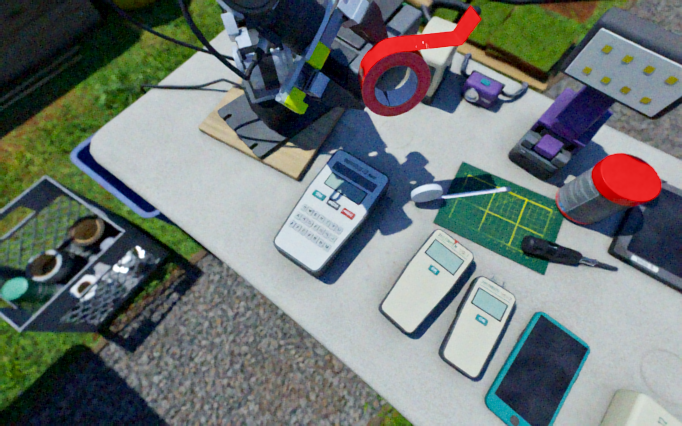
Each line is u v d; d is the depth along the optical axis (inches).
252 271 20.81
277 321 47.42
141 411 43.85
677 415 18.33
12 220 52.96
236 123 23.84
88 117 59.90
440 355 18.62
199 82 26.22
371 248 21.38
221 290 49.17
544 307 20.15
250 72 13.98
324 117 24.52
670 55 15.03
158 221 52.97
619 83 16.90
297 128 23.73
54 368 45.60
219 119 24.37
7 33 58.52
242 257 21.14
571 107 20.43
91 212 51.62
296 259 19.26
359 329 19.58
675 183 23.14
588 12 69.43
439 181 23.19
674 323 19.94
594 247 21.51
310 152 23.42
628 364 19.14
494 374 18.82
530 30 63.90
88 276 45.42
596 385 18.74
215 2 70.51
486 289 19.46
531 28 64.04
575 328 19.75
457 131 24.70
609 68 16.72
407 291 19.18
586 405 18.39
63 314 40.26
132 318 47.52
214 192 22.80
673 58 15.03
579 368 18.60
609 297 20.41
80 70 63.57
